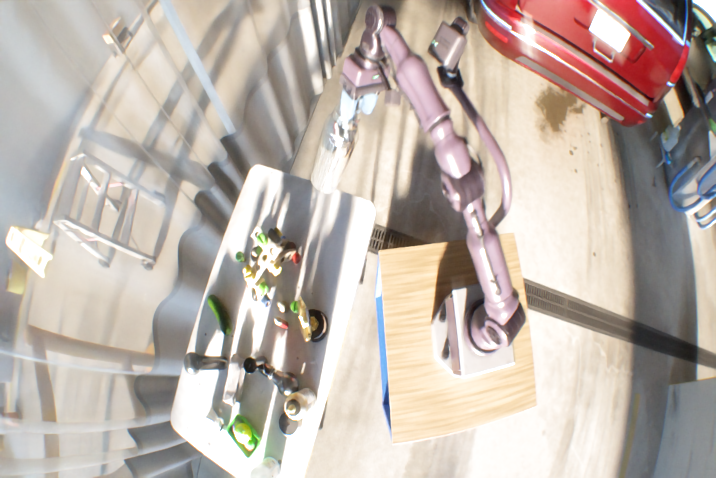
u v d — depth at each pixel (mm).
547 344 1466
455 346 738
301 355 895
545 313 1534
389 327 899
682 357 1156
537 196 1774
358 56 517
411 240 1757
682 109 1985
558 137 1914
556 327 1490
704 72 1328
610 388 1283
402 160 1931
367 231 1008
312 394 818
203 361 765
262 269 862
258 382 875
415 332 886
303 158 1996
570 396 1334
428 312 902
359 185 1897
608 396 1269
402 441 783
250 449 763
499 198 1793
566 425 1279
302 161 1989
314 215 1042
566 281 1570
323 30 1758
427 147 1950
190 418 839
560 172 1817
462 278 925
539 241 1675
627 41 1054
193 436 818
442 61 526
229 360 902
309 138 2045
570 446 1225
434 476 1315
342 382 1533
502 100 2049
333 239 1008
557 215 1717
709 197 1105
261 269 863
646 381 1214
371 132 2019
